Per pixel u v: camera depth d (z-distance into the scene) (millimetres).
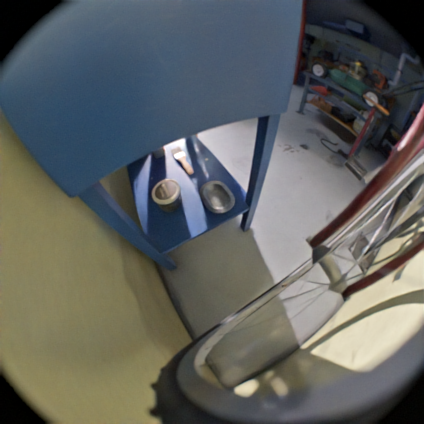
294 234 753
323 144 1127
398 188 187
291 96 1735
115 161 192
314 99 1236
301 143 1118
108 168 193
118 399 87
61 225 192
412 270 233
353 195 852
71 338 103
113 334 188
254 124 1256
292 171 960
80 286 181
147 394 137
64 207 216
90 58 70
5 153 68
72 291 156
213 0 59
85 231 269
